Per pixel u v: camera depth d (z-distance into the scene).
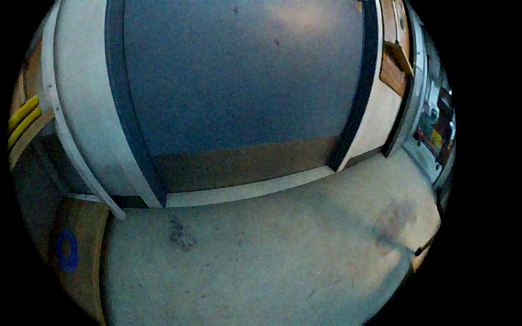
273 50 0.347
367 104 0.453
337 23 0.291
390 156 0.804
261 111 0.459
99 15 0.119
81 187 0.379
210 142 0.488
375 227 0.354
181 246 0.408
